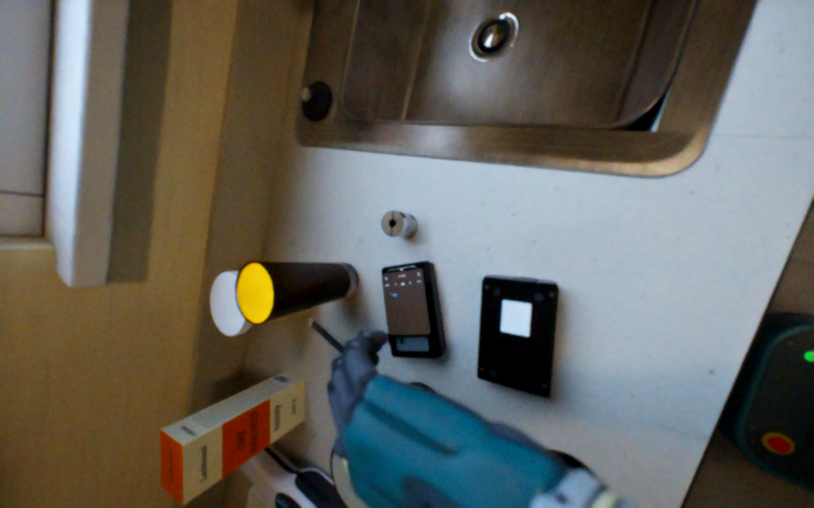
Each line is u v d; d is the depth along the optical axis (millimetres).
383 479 127
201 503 527
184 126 367
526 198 284
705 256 220
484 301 276
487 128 299
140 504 446
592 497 92
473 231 311
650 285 237
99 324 345
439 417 119
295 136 449
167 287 399
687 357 226
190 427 324
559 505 89
